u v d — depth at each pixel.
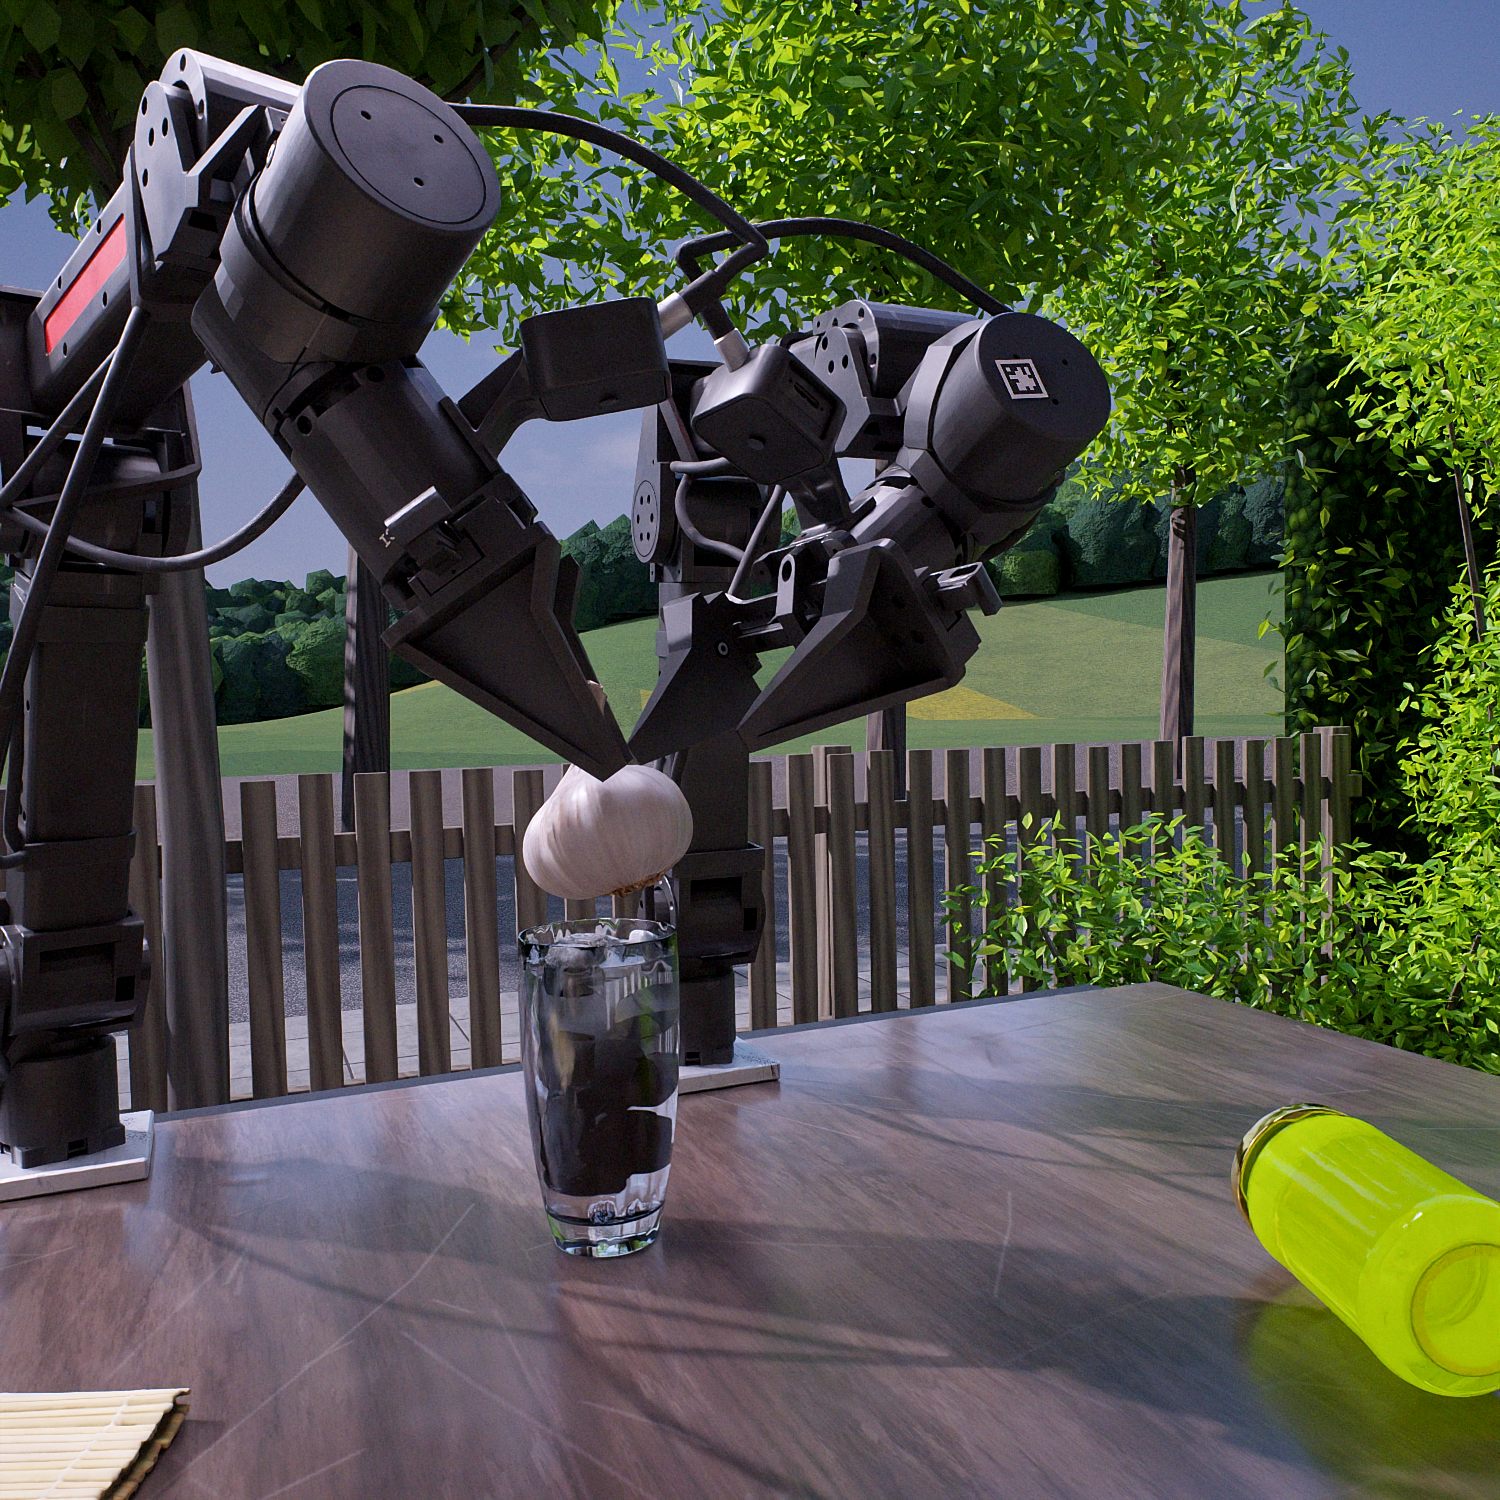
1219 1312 0.512
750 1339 0.499
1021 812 3.325
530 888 2.807
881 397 0.546
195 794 2.254
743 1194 0.646
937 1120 0.754
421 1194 0.656
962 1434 0.431
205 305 0.397
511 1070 0.888
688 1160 0.696
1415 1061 0.851
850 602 0.436
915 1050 0.905
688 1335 0.503
